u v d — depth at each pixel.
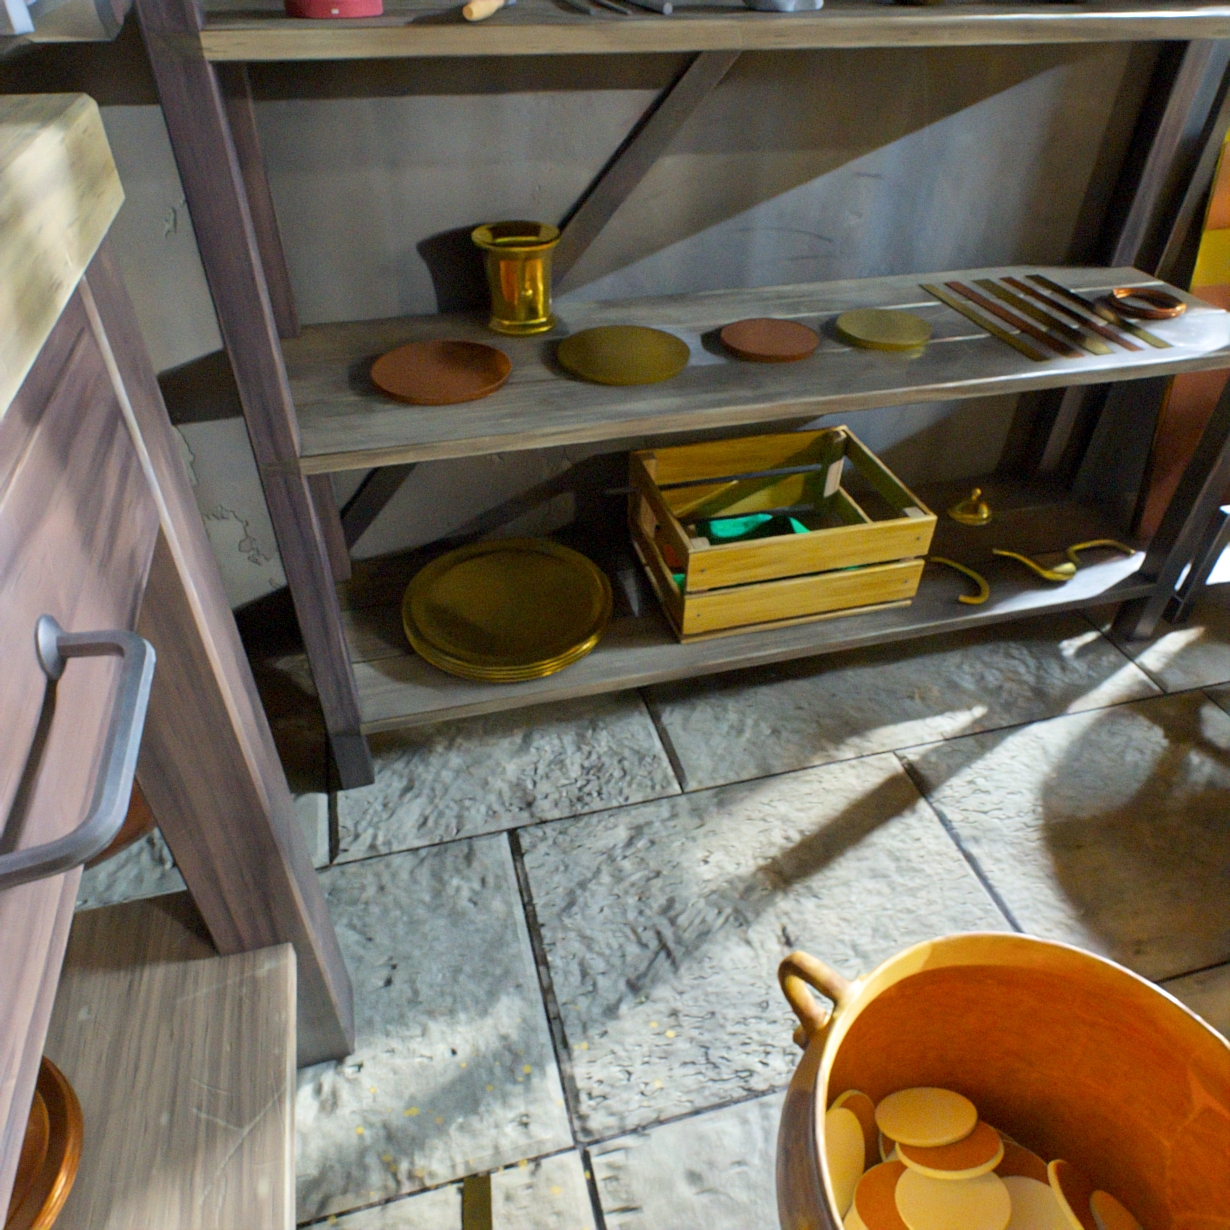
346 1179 0.840
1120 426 1.651
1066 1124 0.791
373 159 1.070
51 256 0.362
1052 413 1.540
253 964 0.766
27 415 0.341
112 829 0.258
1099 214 1.369
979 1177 0.704
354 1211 0.824
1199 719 1.324
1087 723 1.315
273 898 0.741
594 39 0.738
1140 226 1.346
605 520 1.481
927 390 1.043
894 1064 0.812
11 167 0.344
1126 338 1.159
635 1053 0.934
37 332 0.334
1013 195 1.313
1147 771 1.244
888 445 1.538
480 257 1.171
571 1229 0.811
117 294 0.483
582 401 0.998
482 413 0.972
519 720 1.305
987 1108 0.823
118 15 0.294
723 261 1.260
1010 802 1.199
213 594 0.601
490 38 0.719
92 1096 0.681
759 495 1.469
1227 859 1.132
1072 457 1.668
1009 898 1.084
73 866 0.251
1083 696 1.359
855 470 1.553
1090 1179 0.776
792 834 1.153
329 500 1.276
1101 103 1.262
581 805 1.186
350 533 1.354
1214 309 1.245
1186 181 1.340
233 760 0.638
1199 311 1.238
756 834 1.153
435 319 1.181
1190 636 1.472
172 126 0.700
